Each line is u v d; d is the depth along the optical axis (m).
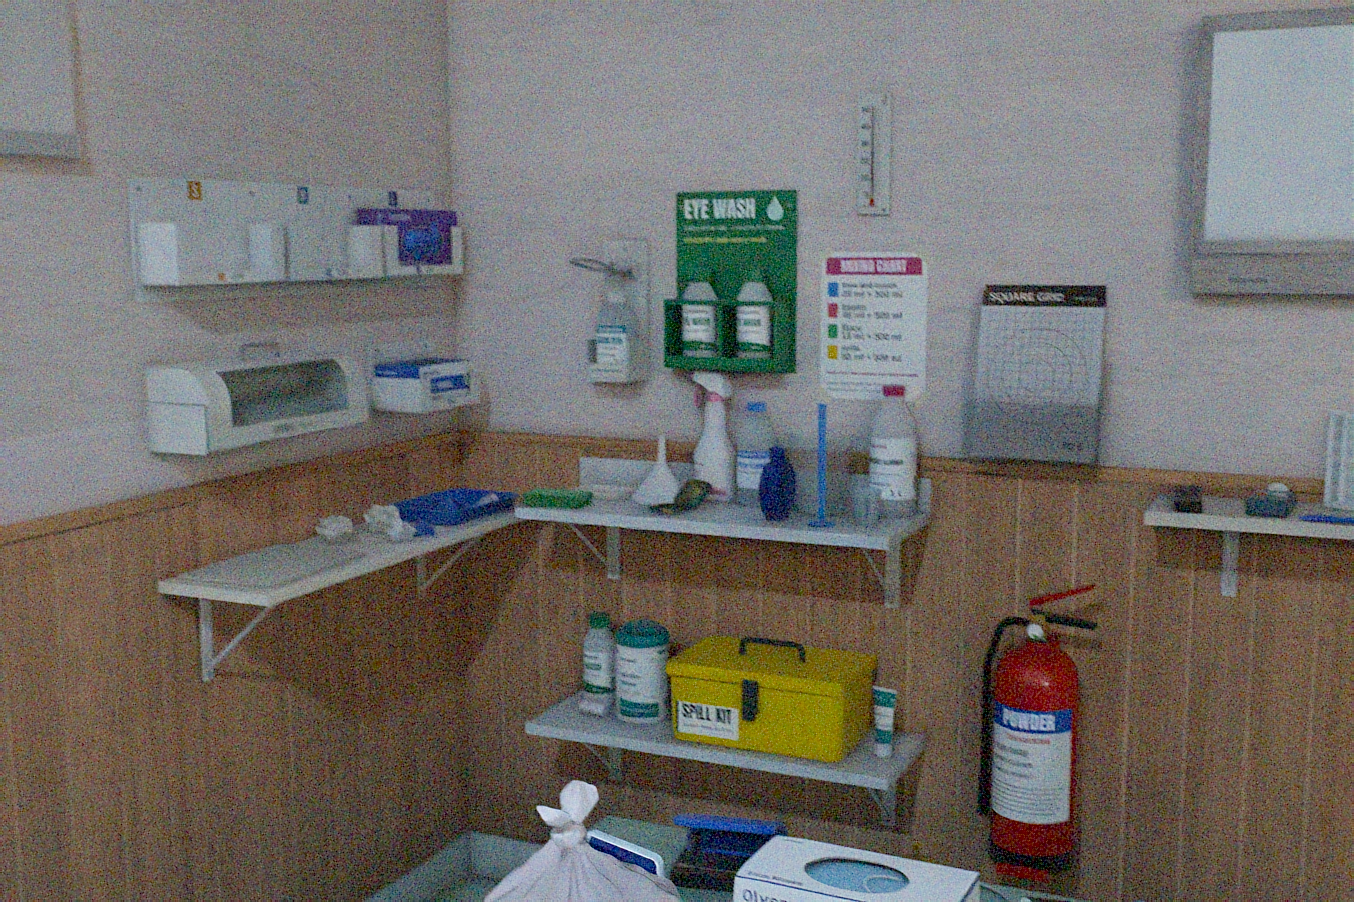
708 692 2.674
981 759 2.588
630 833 1.648
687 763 2.975
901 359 2.681
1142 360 2.504
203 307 2.406
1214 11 2.385
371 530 2.732
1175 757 2.559
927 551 2.702
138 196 2.259
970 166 2.585
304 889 2.713
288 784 2.655
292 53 2.571
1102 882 2.644
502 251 3.012
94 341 2.201
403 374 2.798
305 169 2.619
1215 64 2.342
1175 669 2.540
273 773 2.616
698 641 2.928
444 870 3.142
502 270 3.018
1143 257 2.482
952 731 2.727
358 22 2.734
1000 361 2.541
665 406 2.901
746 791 2.926
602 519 2.669
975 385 2.632
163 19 2.292
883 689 2.623
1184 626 2.524
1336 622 2.420
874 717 2.789
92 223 2.185
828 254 2.714
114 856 2.282
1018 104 2.536
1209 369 2.460
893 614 2.746
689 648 2.786
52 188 2.115
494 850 3.208
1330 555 2.410
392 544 2.604
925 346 2.660
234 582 2.282
